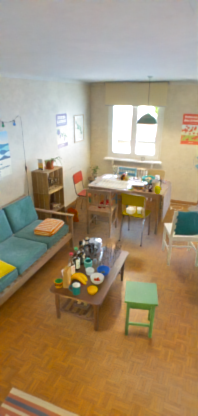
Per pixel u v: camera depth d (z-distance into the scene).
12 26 1.245
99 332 2.650
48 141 4.573
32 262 3.220
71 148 5.382
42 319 2.801
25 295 3.142
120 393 2.068
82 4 0.963
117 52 2.013
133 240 4.374
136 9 1.013
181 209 5.618
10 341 2.527
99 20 1.160
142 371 2.251
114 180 4.884
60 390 2.086
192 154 5.478
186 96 5.124
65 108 4.924
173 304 3.019
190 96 5.097
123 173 5.614
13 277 2.912
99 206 4.306
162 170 5.316
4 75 3.361
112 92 5.533
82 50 1.931
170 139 5.532
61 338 2.577
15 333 2.620
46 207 4.387
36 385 2.119
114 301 3.060
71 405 1.976
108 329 2.686
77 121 5.429
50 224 3.792
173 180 5.818
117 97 5.529
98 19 1.145
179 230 3.425
